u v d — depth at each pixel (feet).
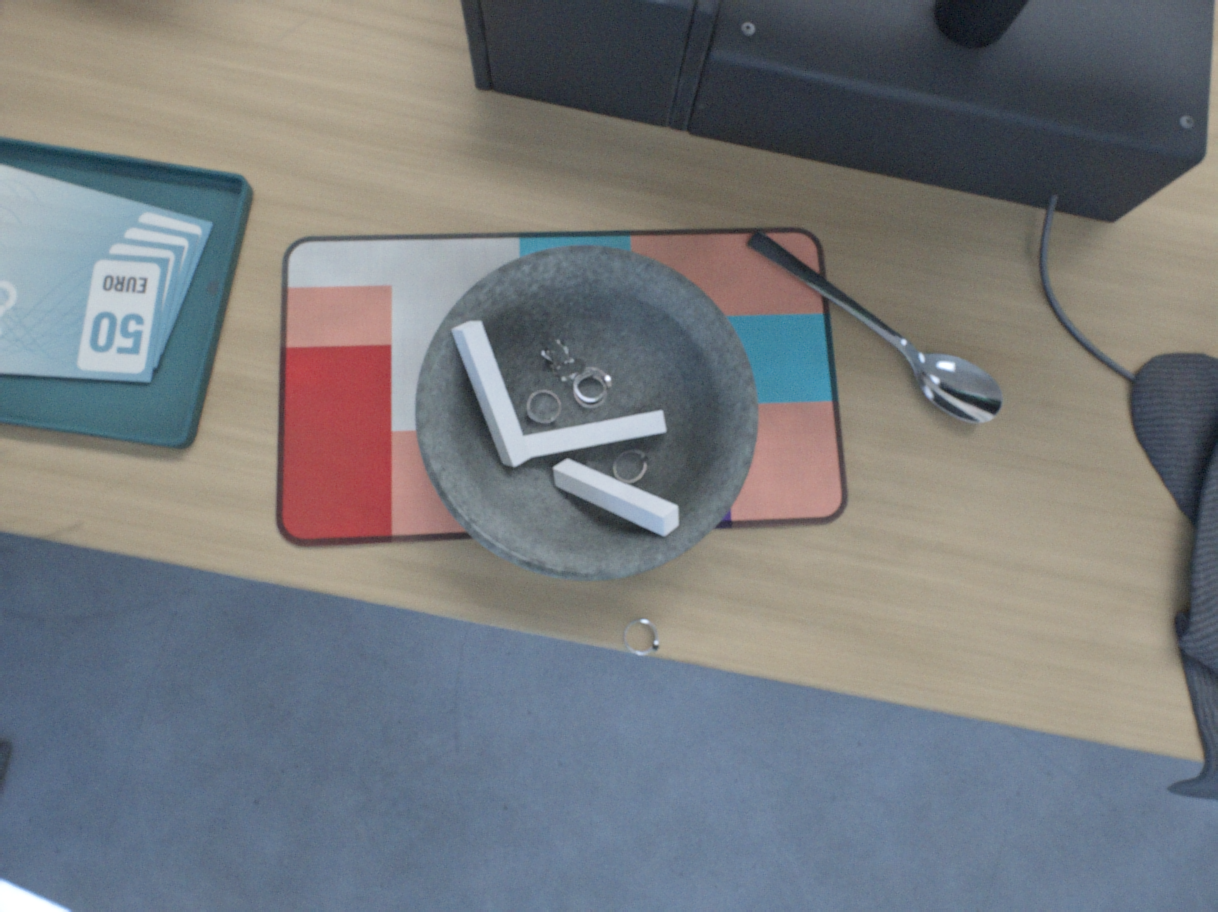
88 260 1.506
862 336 1.593
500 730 4.388
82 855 4.156
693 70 1.455
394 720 4.365
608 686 4.463
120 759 4.248
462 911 4.215
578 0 1.340
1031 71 1.439
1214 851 4.499
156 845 4.185
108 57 1.603
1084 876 4.433
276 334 1.523
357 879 4.213
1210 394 1.588
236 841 4.211
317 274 1.540
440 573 1.462
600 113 1.634
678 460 1.449
